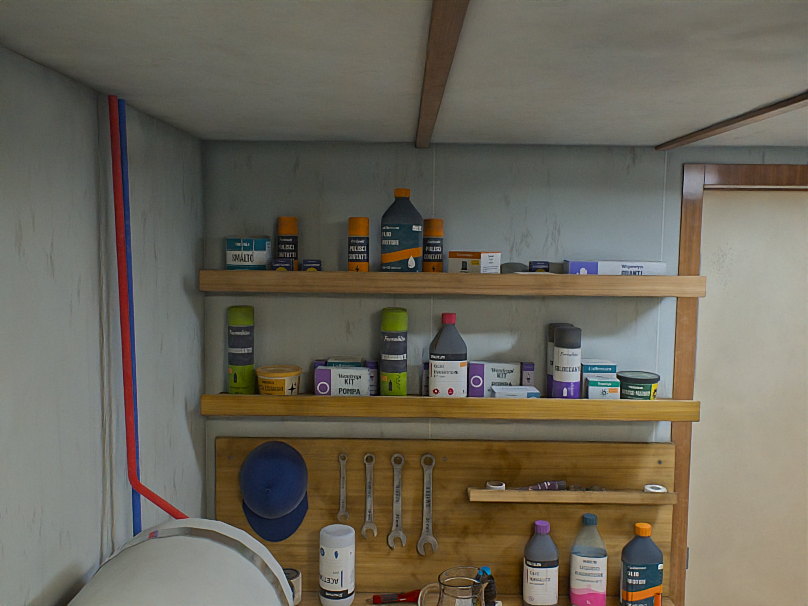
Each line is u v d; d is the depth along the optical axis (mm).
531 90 1210
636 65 1027
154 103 1383
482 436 1994
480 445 1973
